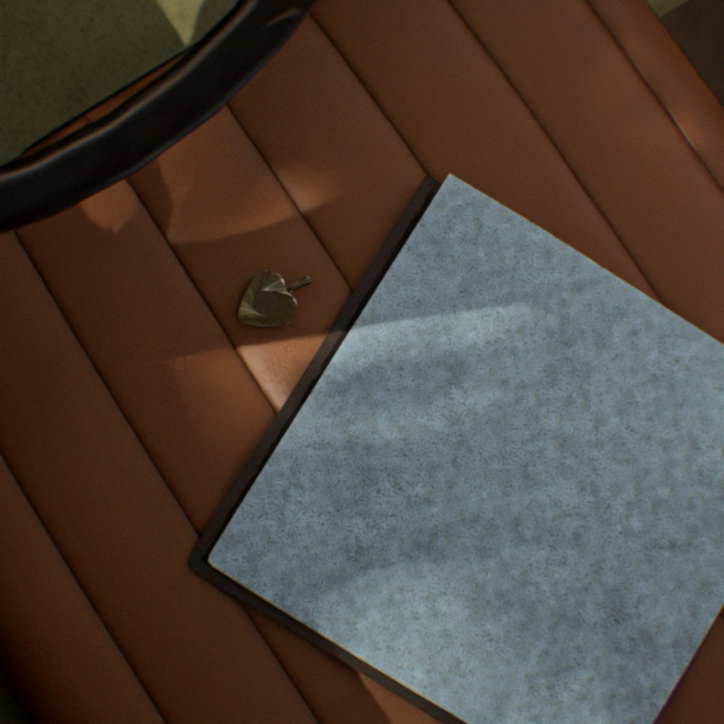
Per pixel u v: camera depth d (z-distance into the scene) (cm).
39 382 69.4
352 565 66.7
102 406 68.9
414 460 67.5
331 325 69.2
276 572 66.7
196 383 68.8
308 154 71.1
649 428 67.7
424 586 66.6
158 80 55.4
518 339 68.4
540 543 66.8
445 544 66.9
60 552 68.5
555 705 65.9
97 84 87.3
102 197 71.3
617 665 66.1
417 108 71.3
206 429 68.5
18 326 69.9
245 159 71.3
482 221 69.3
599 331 68.5
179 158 71.5
